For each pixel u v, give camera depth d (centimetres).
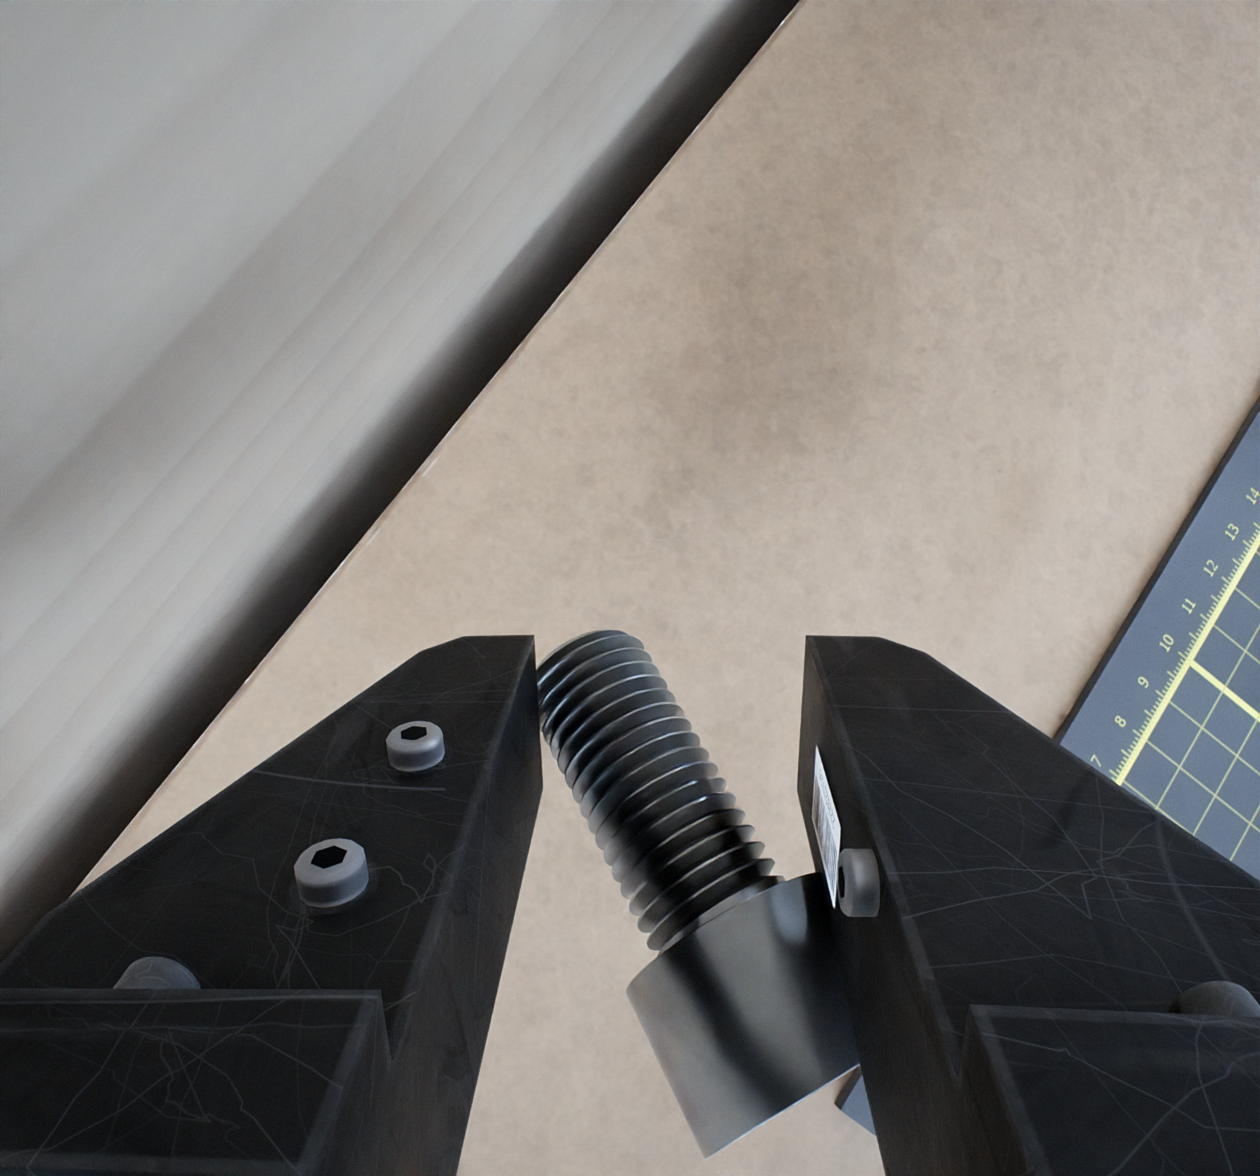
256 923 7.5
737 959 10.3
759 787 17.7
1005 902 7.6
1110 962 6.9
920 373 19.2
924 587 18.8
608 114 17.4
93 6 5.5
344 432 16.1
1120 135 20.8
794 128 19.3
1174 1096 5.1
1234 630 19.6
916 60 20.0
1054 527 19.4
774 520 18.3
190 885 8.0
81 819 18.0
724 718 17.7
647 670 13.4
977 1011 5.7
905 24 20.0
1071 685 19.1
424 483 17.2
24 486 8.3
